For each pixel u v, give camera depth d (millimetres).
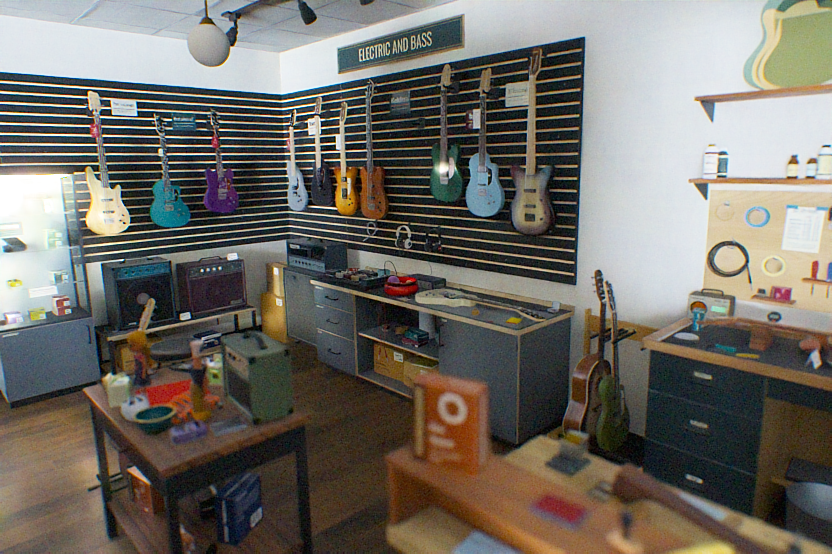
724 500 2538
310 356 5227
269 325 5780
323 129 5345
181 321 4938
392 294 4099
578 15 3346
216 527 2363
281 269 5603
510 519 1097
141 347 2314
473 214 4138
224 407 2360
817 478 2567
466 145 4111
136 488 2624
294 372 4830
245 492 2388
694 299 2936
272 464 3349
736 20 2757
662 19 3006
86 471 3306
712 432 2533
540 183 3540
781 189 2721
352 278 4508
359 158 5013
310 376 4733
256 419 2159
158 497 2574
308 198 5727
